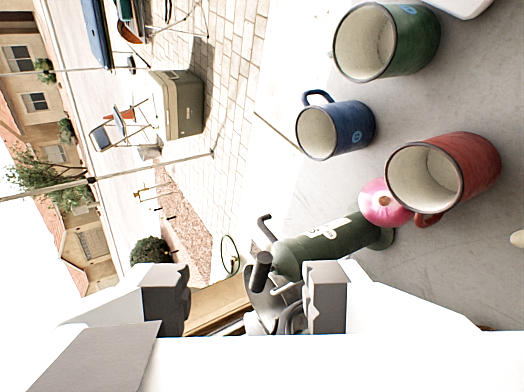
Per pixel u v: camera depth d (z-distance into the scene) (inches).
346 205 22.20
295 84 67.03
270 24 67.97
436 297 18.26
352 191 21.32
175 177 166.02
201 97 105.98
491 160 13.05
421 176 15.85
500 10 12.04
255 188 95.76
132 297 3.02
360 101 18.61
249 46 76.74
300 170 25.42
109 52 130.71
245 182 100.14
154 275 3.36
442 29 13.88
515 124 12.71
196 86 102.31
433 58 14.54
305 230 27.36
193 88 102.11
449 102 14.53
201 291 84.27
